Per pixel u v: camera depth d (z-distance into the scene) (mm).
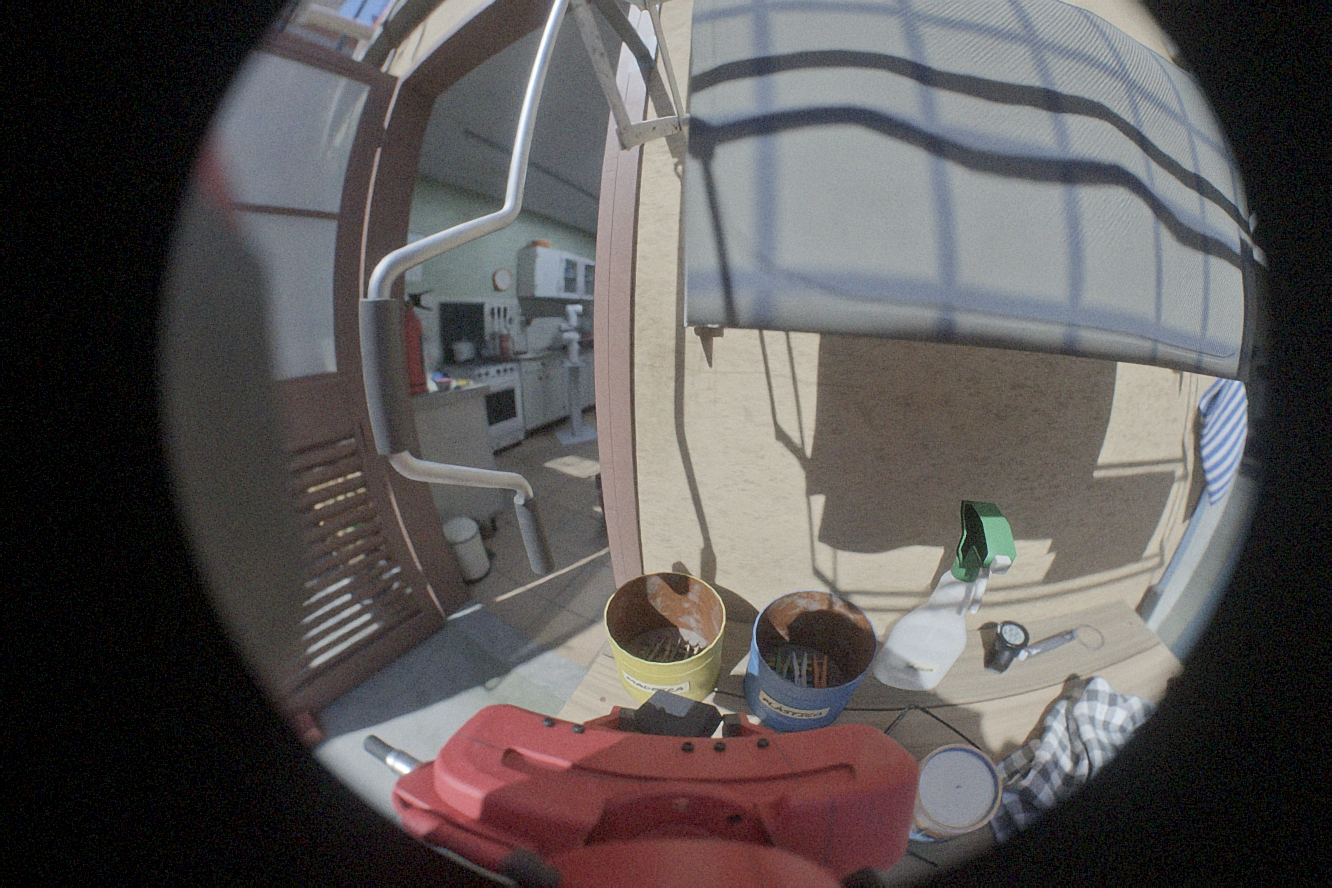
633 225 336
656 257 341
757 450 338
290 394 386
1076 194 66
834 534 325
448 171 1828
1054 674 149
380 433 108
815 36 84
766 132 97
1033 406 244
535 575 1186
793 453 328
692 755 75
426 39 461
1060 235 73
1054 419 236
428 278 2022
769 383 326
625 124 137
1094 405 215
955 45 70
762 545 351
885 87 82
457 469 158
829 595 293
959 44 69
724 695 248
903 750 58
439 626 723
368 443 616
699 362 344
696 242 113
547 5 430
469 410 1291
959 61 72
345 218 483
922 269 88
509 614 924
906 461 294
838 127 88
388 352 110
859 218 90
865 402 301
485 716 67
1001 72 66
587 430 3214
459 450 1225
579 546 1459
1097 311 70
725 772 64
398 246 696
